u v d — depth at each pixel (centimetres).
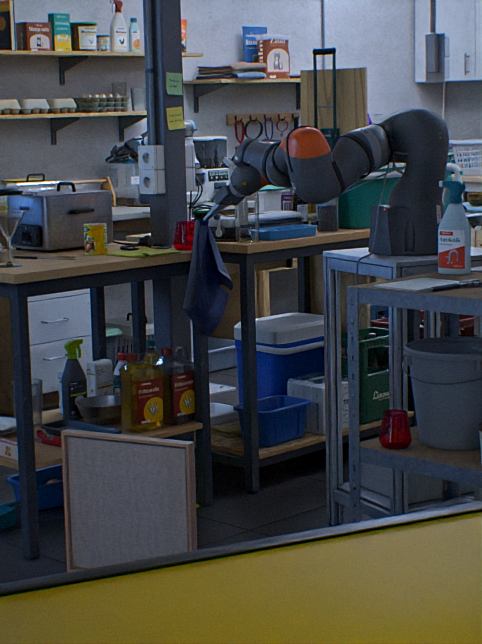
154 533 401.9
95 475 408.2
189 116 768.2
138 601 83.1
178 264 463.0
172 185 490.1
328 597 83.0
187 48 762.5
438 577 86.0
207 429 479.1
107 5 720.1
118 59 728.6
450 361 357.6
